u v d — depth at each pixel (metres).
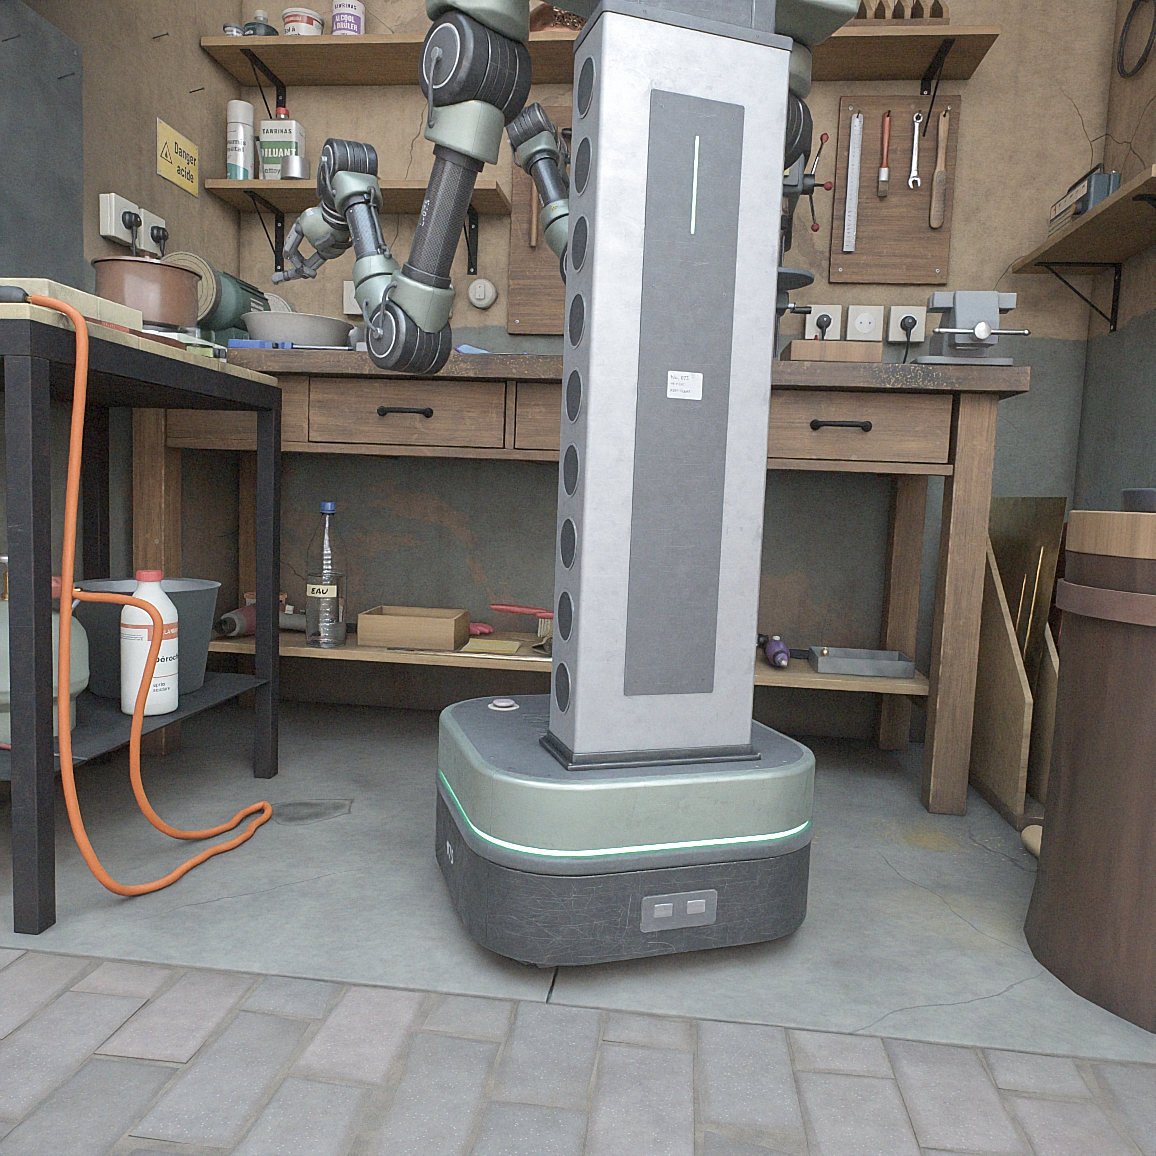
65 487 1.785
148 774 1.834
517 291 2.329
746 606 1.178
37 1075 0.905
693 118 1.089
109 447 1.914
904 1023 1.056
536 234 2.277
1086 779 1.151
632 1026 1.030
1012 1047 1.018
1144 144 1.965
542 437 1.816
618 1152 0.830
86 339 1.166
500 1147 0.830
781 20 1.278
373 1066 0.940
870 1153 0.842
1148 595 1.056
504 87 1.232
